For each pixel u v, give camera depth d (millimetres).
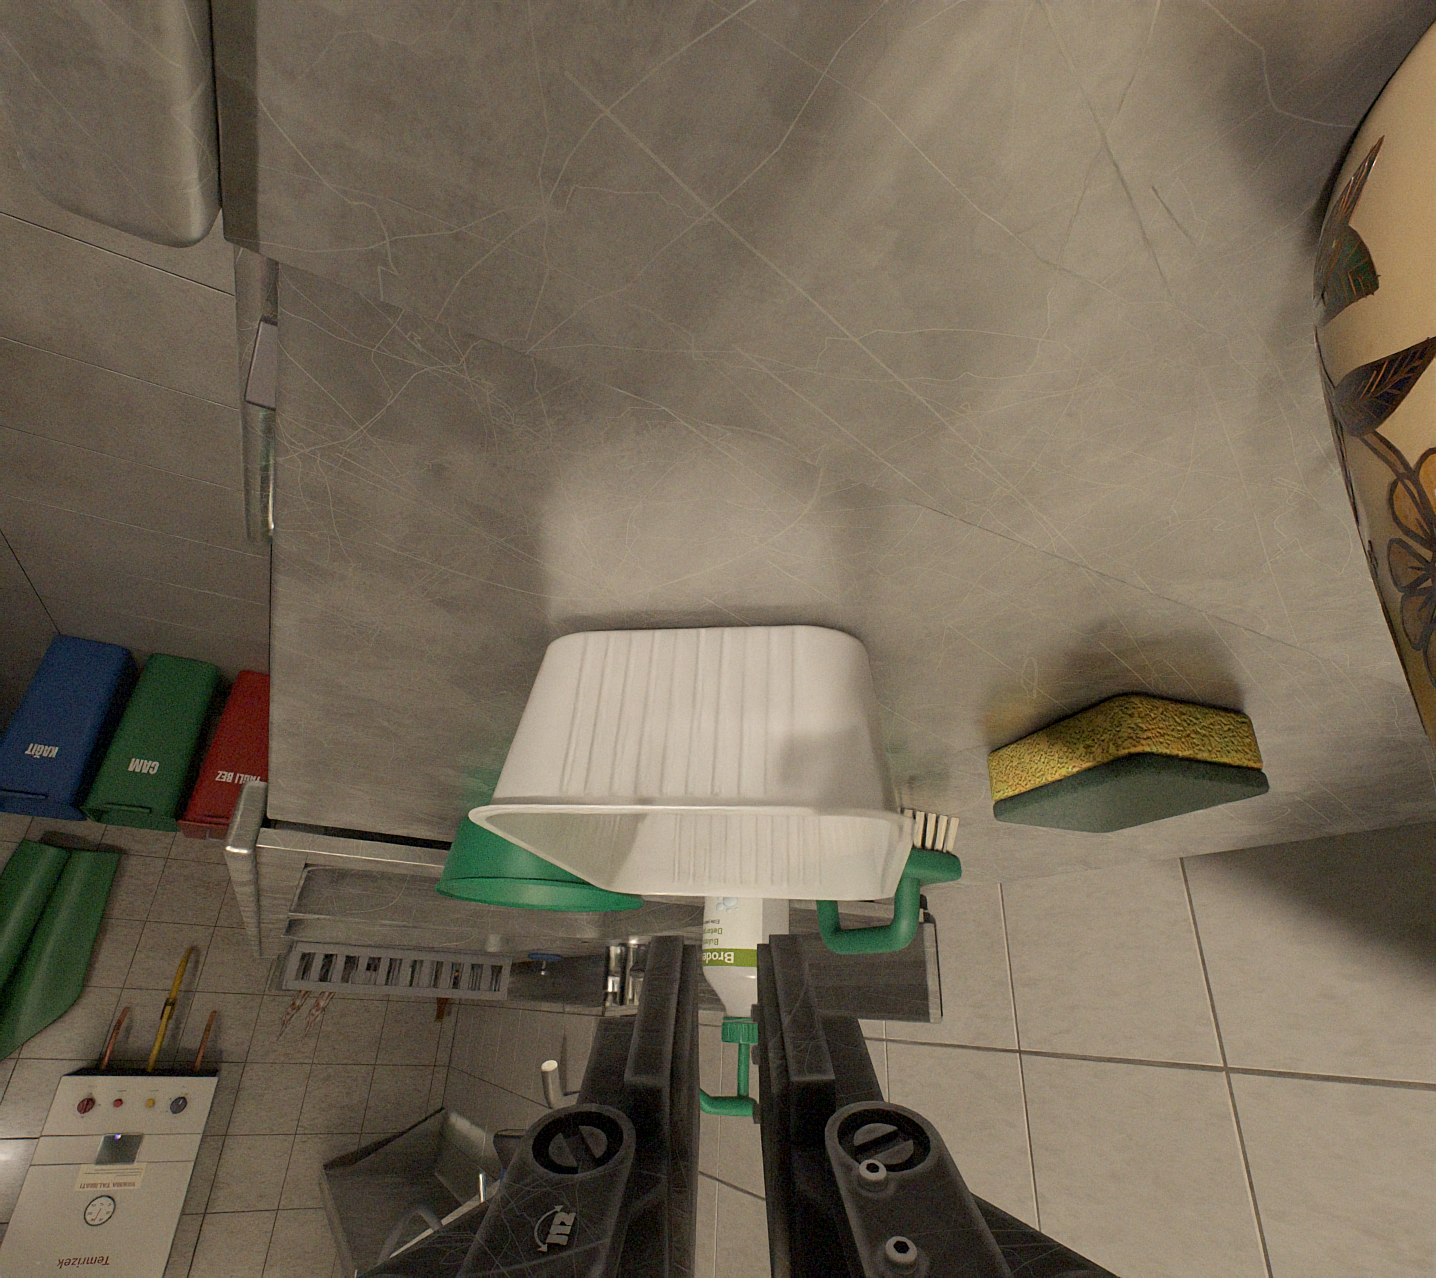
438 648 297
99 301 1264
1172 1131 613
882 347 128
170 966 2559
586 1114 86
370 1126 2640
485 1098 2305
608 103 95
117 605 2286
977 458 152
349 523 221
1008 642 270
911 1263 65
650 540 222
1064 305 119
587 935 1318
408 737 402
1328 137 95
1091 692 307
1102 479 156
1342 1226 508
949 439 148
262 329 259
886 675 301
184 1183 2185
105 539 1947
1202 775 294
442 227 112
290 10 88
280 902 1001
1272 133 95
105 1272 2053
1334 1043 535
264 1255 2402
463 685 332
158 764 2473
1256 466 150
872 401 139
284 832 620
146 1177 2155
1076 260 112
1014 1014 768
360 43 91
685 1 85
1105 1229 640
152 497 1768
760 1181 1057
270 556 1988
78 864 2465
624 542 223
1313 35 86
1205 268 112
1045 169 100
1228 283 114
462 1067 2633
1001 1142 745
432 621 276
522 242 113
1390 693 294
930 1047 850
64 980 2381
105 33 84
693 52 90
